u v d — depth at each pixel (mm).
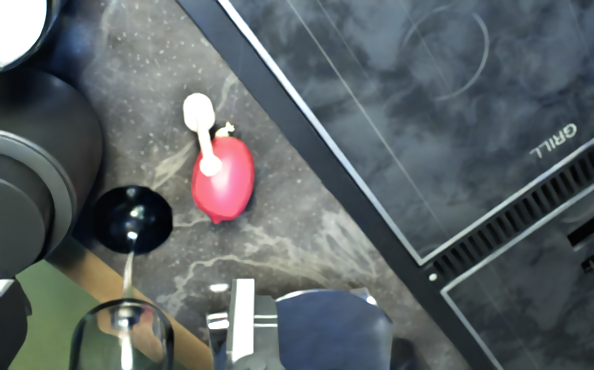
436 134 463
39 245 278
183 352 508
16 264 280
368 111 439
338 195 464
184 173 426
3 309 155
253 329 150
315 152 440
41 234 275
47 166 284
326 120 434
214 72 395
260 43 394
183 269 466
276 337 147
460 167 484
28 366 863
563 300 597
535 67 455
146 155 412
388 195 481
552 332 618
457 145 473
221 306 493
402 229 502
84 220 425
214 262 470
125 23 366
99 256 442
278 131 427
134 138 404
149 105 395
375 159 461
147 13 366
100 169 409
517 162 496
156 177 422
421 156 470
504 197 512
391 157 464
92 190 415
